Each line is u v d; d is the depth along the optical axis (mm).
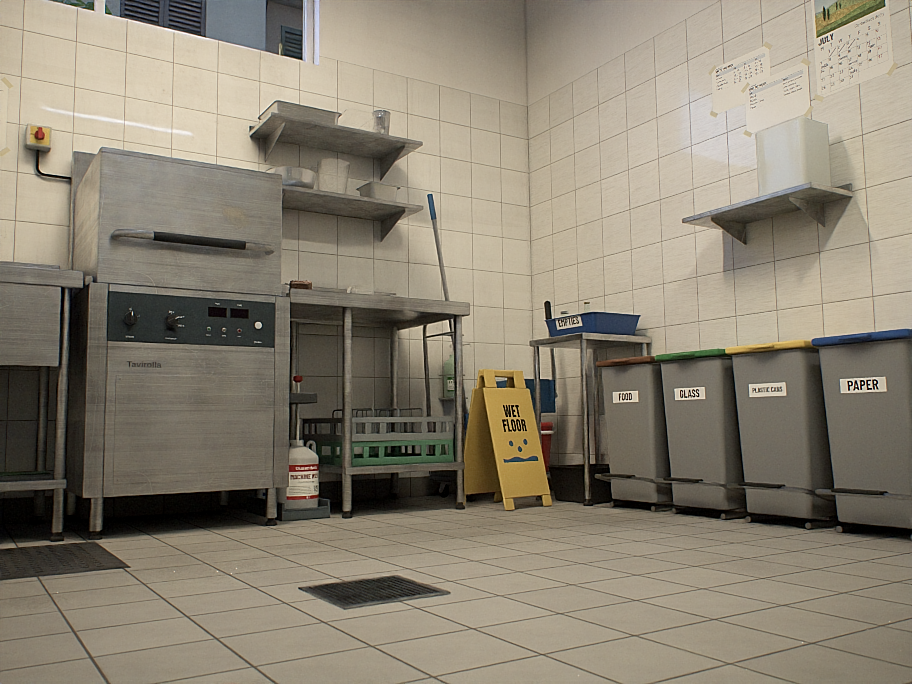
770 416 2833
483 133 4568
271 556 2295
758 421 2875
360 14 4215
